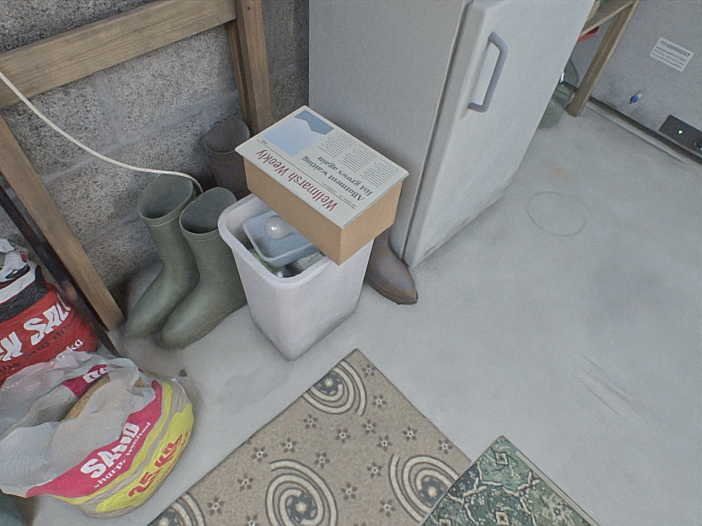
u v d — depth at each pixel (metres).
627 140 2.040
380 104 1.239
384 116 1.252
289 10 1.287
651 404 1.381
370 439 1.264
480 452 1.271
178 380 1.323
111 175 1.218
